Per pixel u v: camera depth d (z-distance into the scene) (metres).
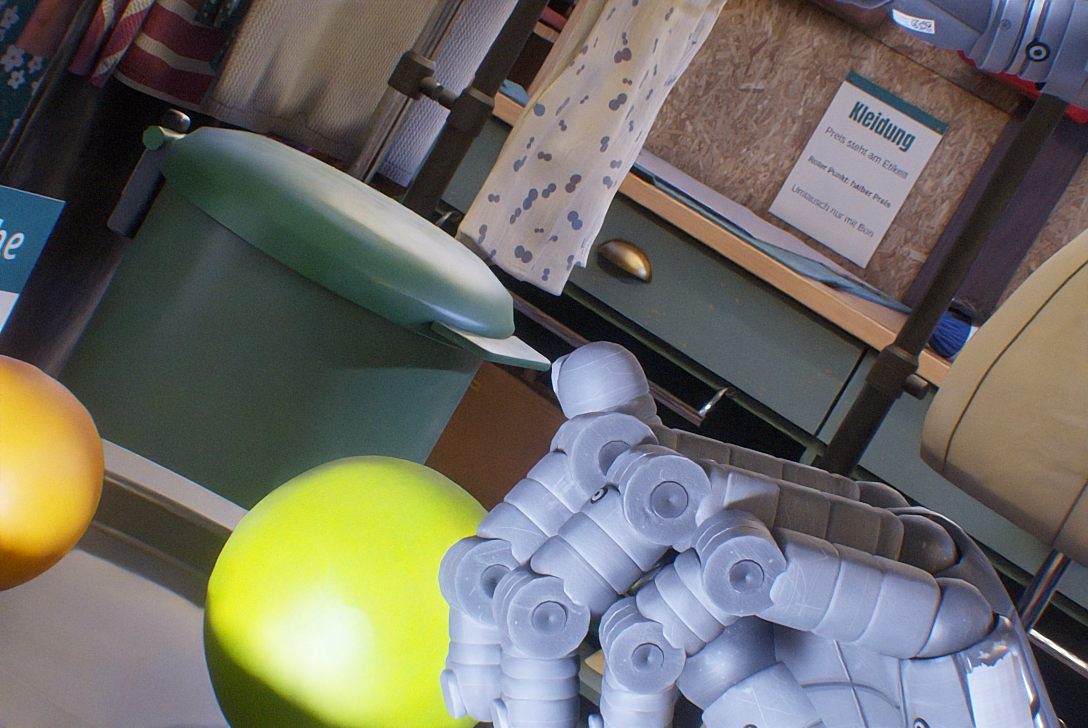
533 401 4.497
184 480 0.763
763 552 0.468
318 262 1.294
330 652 0.605
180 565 0.738
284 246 1.296
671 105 5.057
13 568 0.608
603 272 4.387
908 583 0.474
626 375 0.547
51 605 0.656
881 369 2.705
